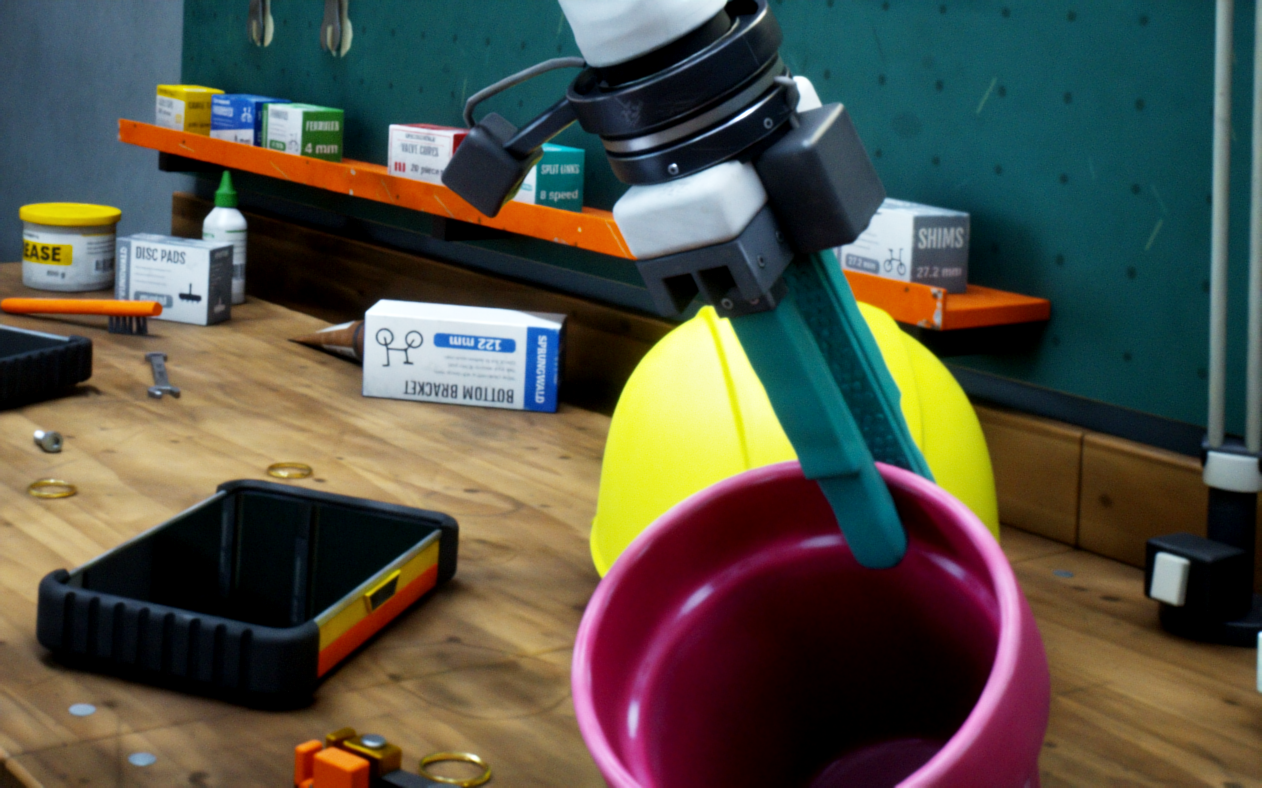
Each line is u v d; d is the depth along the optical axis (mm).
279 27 2022
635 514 974
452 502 1237
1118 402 1173
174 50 2272
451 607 1036
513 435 1420
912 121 1312
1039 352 1222
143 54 2339
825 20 1380
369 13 1878
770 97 603
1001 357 1246
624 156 616
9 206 2674
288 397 1513
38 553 1100
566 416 1487
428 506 1226
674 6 600
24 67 2641
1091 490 1181
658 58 605
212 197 2186
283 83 2012
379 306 1553
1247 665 996
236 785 804
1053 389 1213
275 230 2008
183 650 895
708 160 599
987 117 1260
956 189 1279
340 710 888
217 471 1289
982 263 1260
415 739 858
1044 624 1047
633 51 604
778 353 619
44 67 2585
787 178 601
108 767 816
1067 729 900
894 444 649
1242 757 875
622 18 601
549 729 876
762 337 620
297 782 792
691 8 602
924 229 1214
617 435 1012
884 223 1234
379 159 1858
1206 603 1016
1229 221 1115
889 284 1197
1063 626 1045
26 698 887
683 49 604
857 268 1257
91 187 2454
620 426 1011
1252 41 1105
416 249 1845
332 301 1912
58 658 939
